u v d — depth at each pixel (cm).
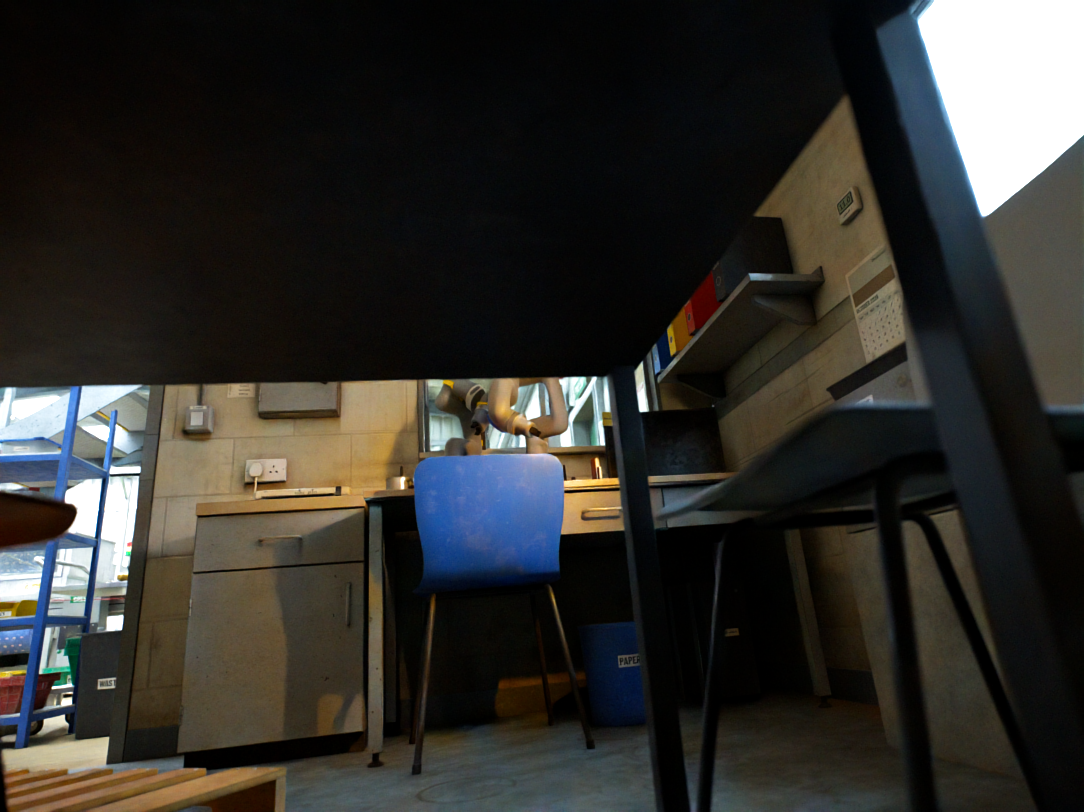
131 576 239.6
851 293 202.8
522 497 191.6
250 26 42.4
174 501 250.8
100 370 90.6
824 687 202.6
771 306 219.9
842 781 121.0
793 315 220.4
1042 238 79.3
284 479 256.6
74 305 73.6
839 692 213.6
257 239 64.7
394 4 41.8
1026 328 80.3
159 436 258.1
